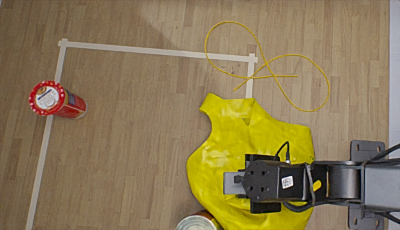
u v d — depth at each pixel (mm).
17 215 738
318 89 784
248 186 504
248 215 673
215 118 716
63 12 823
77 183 749
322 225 730
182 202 740
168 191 745
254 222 643
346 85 785
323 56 798
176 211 737
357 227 719
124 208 739
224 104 726
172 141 764
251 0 825
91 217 736
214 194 686
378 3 821
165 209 738
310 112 774
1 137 769
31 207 741
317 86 785
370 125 768
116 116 776
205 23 815
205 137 766
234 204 676
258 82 788
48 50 805
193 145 763
